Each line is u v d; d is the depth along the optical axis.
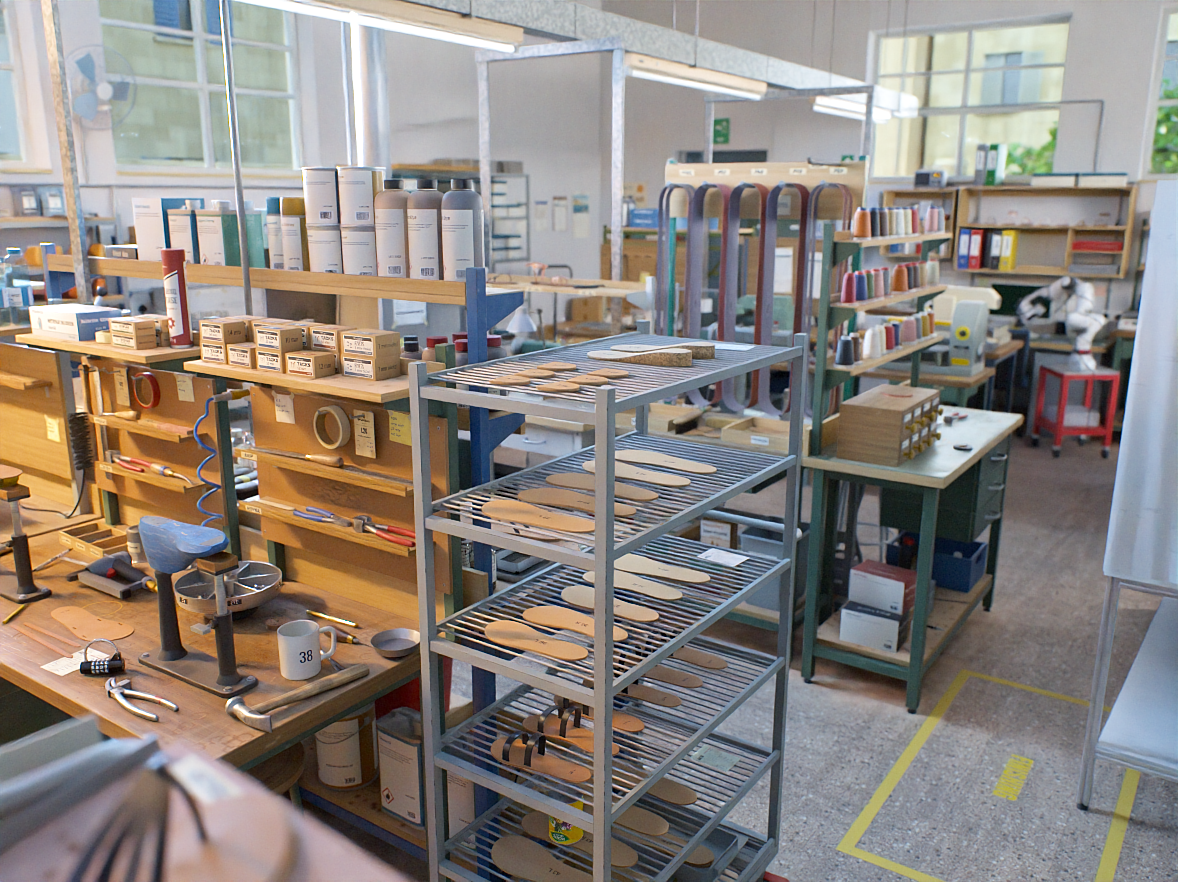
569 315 10.178
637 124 9.895
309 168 2.259
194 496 2.582
